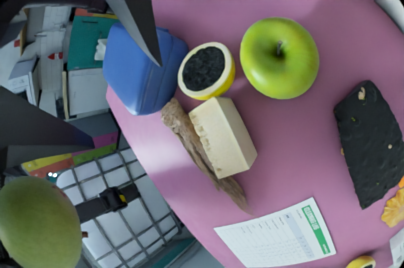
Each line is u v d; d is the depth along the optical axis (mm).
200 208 277
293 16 104
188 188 284
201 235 305
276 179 169
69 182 723
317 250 131
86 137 75
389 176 52
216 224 261
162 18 220
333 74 99
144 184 1154
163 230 1103
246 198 204
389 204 50
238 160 139
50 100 1224
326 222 125
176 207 335
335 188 117
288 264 168
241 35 151
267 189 179
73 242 51
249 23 139
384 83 54
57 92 1253
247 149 152
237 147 137
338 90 100
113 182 971
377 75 59
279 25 75
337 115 95
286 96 101
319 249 128
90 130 1857
